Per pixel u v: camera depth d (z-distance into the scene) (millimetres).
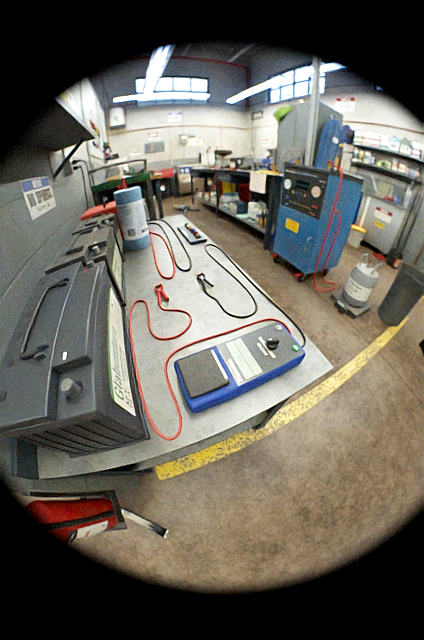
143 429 271
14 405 115
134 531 423
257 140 4321
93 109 1134
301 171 1111
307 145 1306
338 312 1386
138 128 3289
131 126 3160
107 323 294
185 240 832
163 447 262
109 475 437
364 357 1072
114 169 1323
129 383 305
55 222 585
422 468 482
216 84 2941
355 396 888
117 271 511
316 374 361
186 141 4061
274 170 1847
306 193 1174
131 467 538
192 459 703
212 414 309
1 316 247
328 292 1572
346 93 1511
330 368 369
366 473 574
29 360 158
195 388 287
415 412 737
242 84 3091
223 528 476
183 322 465
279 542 412
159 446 263
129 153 3717
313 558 323
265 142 4103
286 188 1312
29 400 124
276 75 2330
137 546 370
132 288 570
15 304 307
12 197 271
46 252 503
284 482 617
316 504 520
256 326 457
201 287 567
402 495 423
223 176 2318
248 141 4672
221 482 631
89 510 273
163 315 482
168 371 369
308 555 340
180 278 603
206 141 4330
